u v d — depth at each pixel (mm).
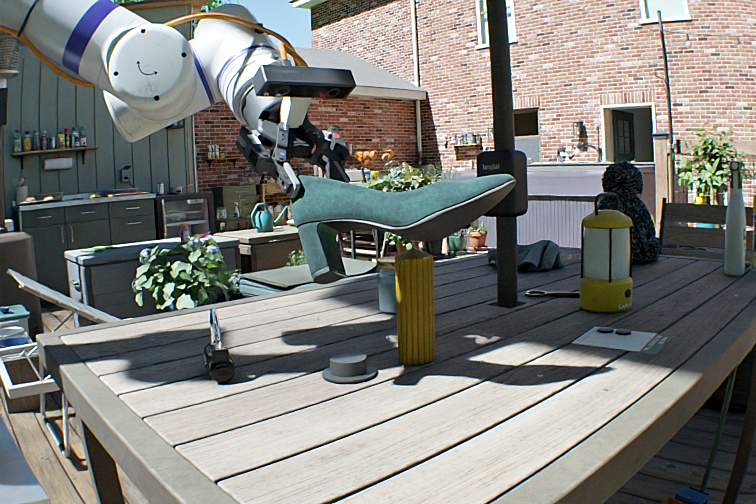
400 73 13933
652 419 542
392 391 687
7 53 3086
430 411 621
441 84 13013
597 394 628
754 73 7697
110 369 784
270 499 450
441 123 13160
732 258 1201
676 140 3464
